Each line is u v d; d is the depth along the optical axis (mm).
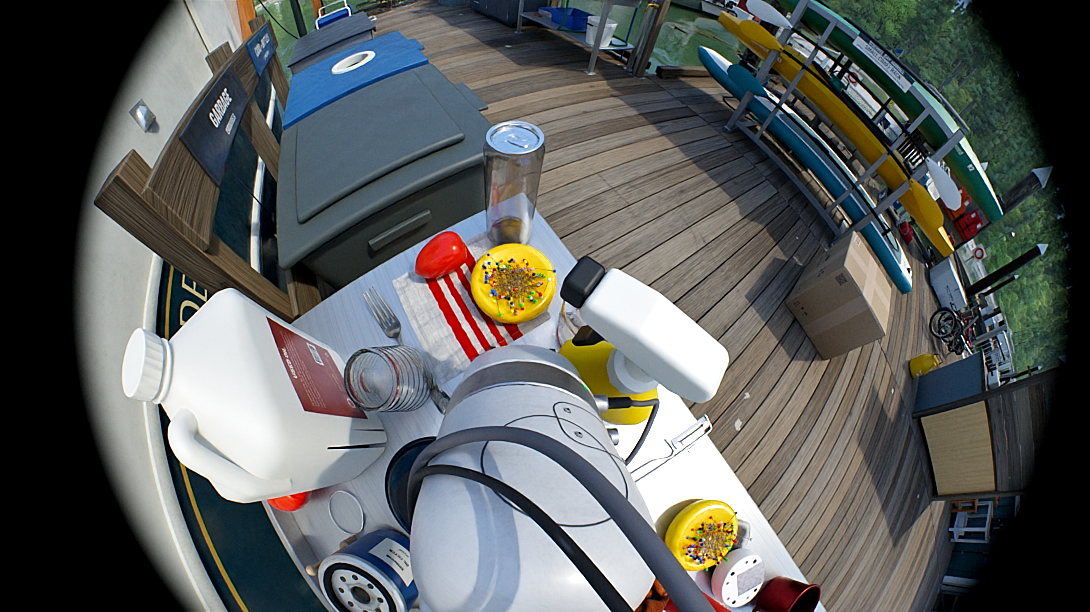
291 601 204
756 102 1941
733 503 321
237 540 198
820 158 1765
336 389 238
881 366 1596
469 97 636
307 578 148
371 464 275
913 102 767
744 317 1501
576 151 1789
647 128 2048
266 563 228
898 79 756
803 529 1024
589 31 1991
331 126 495
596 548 52
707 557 261
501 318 352
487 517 54
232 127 252
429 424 313
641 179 1777
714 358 130
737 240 1726
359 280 365
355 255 535
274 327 181
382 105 540
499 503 58
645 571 52
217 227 579
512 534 51
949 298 2273
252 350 130
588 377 207
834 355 1393
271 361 149
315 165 443
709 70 2175
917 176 989
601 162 1781
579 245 1499
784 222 1929
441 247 350
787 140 1884
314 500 230
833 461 1218
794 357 1460
